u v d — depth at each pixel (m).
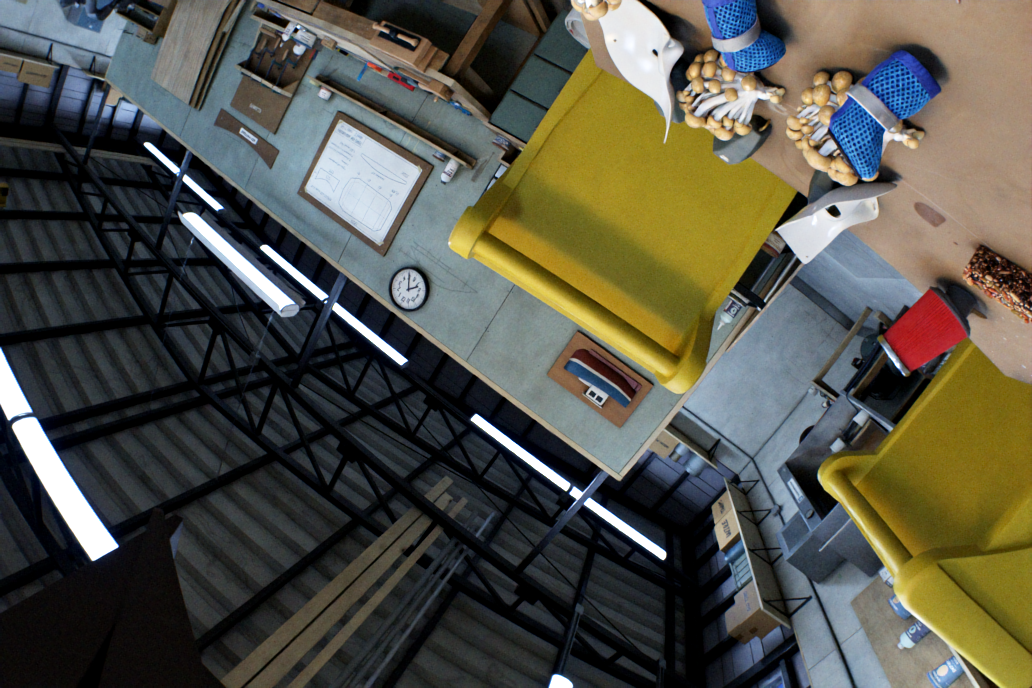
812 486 3.324
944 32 0.186
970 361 1.210
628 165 1.249
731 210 1.255
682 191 1.255
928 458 1.173
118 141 5.706
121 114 5.524
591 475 6.125
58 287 3.470
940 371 1.328
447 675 2.682
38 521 1.853
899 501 1.188
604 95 1.198
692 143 1.213
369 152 2.935
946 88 0.225
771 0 0.281
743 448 5.369
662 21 0.422
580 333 2.717
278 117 3.115
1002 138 0.217
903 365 0.511
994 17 0.148
